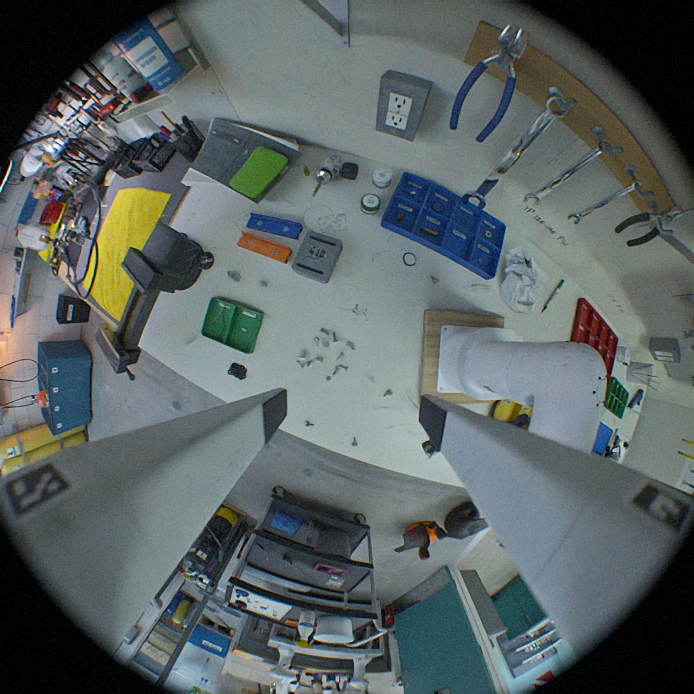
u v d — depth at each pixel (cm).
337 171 36.8
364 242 39.9
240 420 5.7
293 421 42.2
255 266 40.6
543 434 14.7
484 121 18.1
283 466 138.9
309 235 37.3
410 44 9.6
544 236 34.2
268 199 39.7
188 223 40.2
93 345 138.6
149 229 39.7
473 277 39.8
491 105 14.6
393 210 39.0
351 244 40.0
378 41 10.2
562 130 11.0
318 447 137.4
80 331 138.1
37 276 62.3
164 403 138.8
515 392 20.7
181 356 42.0
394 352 41.0
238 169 36.4
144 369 137.7
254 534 87.4
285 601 54.0
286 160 34.9
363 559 144.0
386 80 15.6
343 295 40.6
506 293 38.7
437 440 7.6
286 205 39.7
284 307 41.0
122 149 30.9
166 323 41.7
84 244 40.5
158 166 36.4
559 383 13.9
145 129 28.1
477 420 5.8
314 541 127.0
